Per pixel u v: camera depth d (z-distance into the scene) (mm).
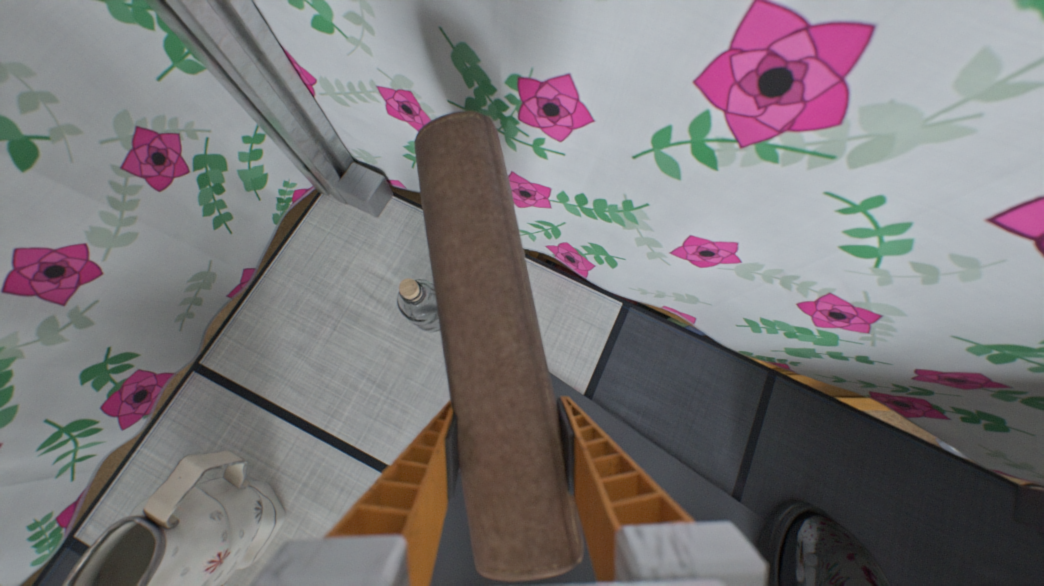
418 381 366
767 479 354
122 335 292
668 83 168
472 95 232
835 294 241
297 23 240
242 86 260
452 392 143
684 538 70
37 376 257
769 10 127
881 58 121
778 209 197
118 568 258
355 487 340
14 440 256
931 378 282
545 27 163
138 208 265
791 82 140
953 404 315
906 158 147
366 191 379
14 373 245
